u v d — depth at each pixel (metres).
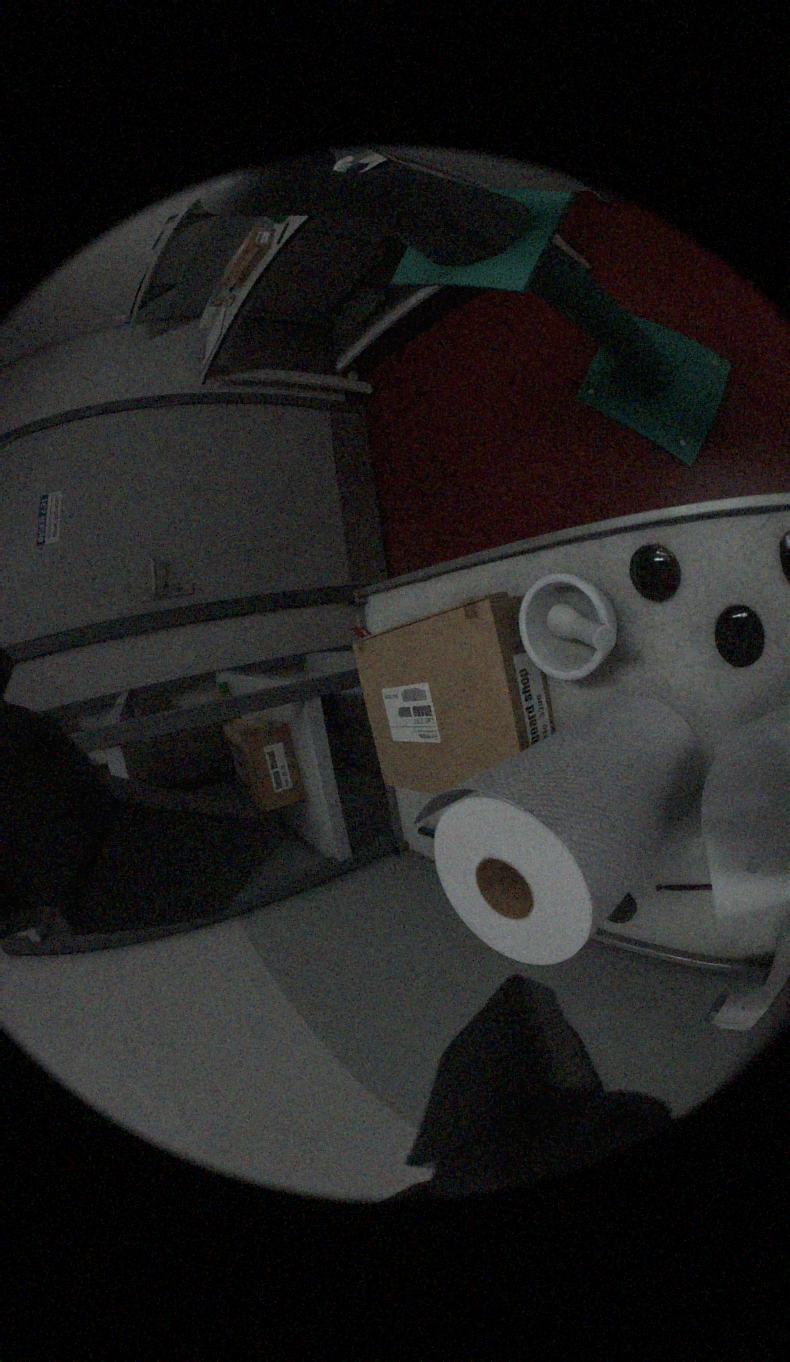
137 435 1.192
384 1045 0.348
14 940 0.322
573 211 0.404
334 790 0.779
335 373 1.726
